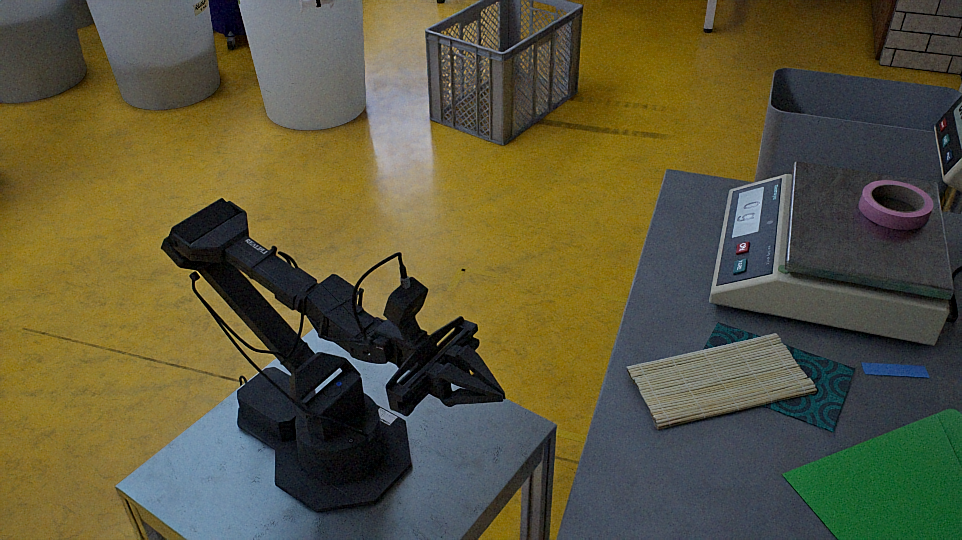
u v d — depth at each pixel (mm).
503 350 2593
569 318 2703
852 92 2474
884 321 1277
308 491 1269
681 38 4349
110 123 3711
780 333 1321
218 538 1218
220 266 1253
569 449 2295
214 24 4310
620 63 4130
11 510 2158
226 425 1382
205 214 1208
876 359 1275
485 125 3549
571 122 3683
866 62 4115
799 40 4318
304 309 1141
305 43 3383
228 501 1267
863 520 1053
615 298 2776
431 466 1314
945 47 3953
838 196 1407
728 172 3361
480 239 3032
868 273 1250
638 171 3373
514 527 2107
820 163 2345
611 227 3082
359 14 3503
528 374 2513
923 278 1240
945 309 1235
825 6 4659
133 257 2968
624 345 1303
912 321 1262
